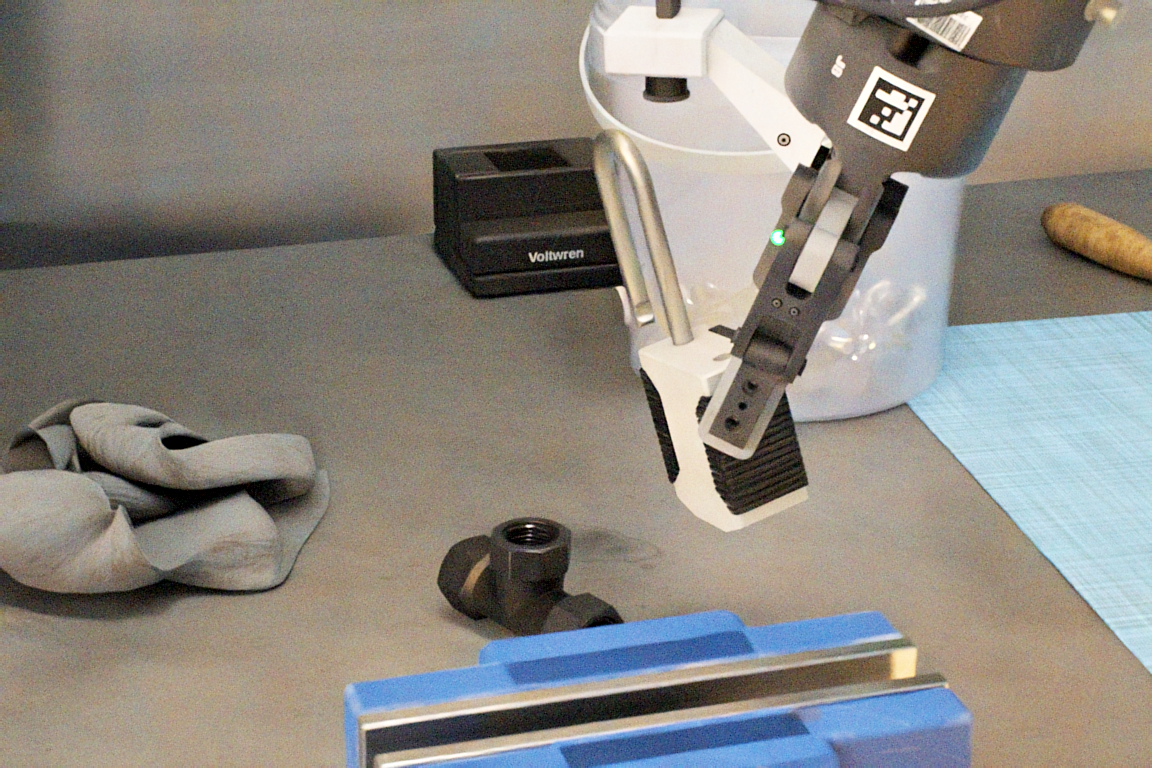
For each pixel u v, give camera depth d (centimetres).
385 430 113.7
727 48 84.2
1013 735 88.5
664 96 85.7
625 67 84.5
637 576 100.0
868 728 64.4
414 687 66.1
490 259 129.1
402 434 113.3
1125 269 133.6
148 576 95.7
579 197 132.7
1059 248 138.5
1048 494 107.3
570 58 155.1
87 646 94.1
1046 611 97.4
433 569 100.5
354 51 150.8
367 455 111.1
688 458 91.6
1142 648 94.3
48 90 146.1
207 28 147.6
